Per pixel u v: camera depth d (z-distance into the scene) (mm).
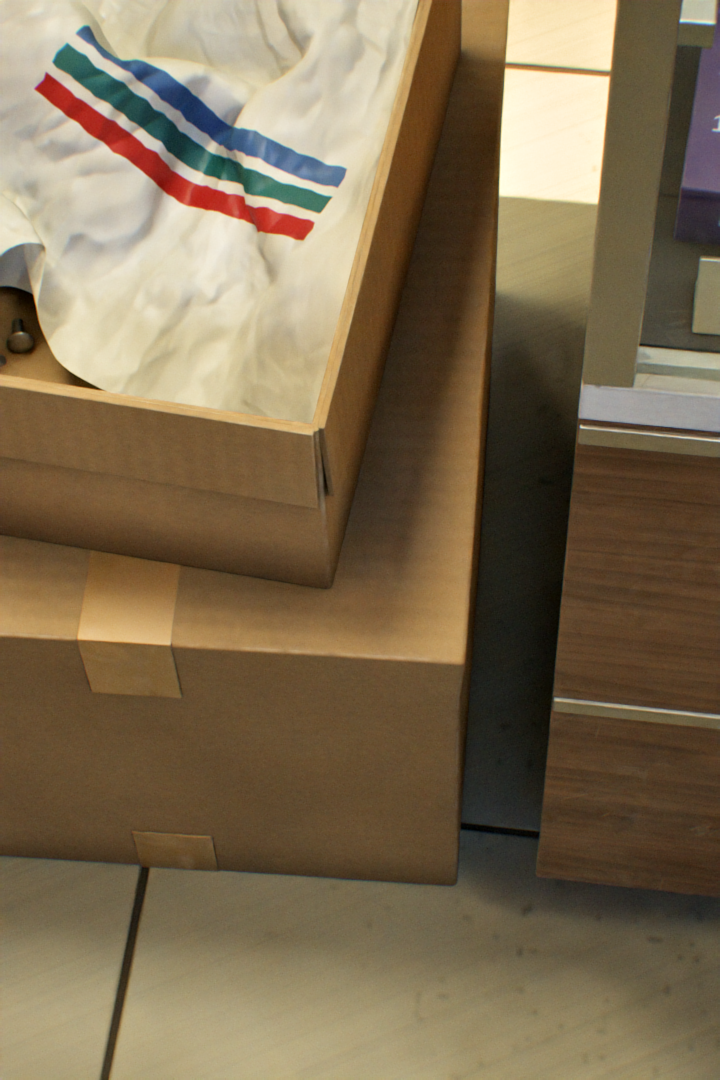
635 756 1195
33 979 1415
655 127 779
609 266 847
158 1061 1387
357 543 1210
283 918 1428
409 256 1288
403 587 1197
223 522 1159
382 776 1305
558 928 1419
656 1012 1391
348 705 1232
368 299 1132
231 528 1162
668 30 738
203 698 1238
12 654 1211
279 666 1197
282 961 1415
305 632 1186
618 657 1105
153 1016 1401
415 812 1343
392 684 1205
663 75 756
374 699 1223
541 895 1430
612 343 888
